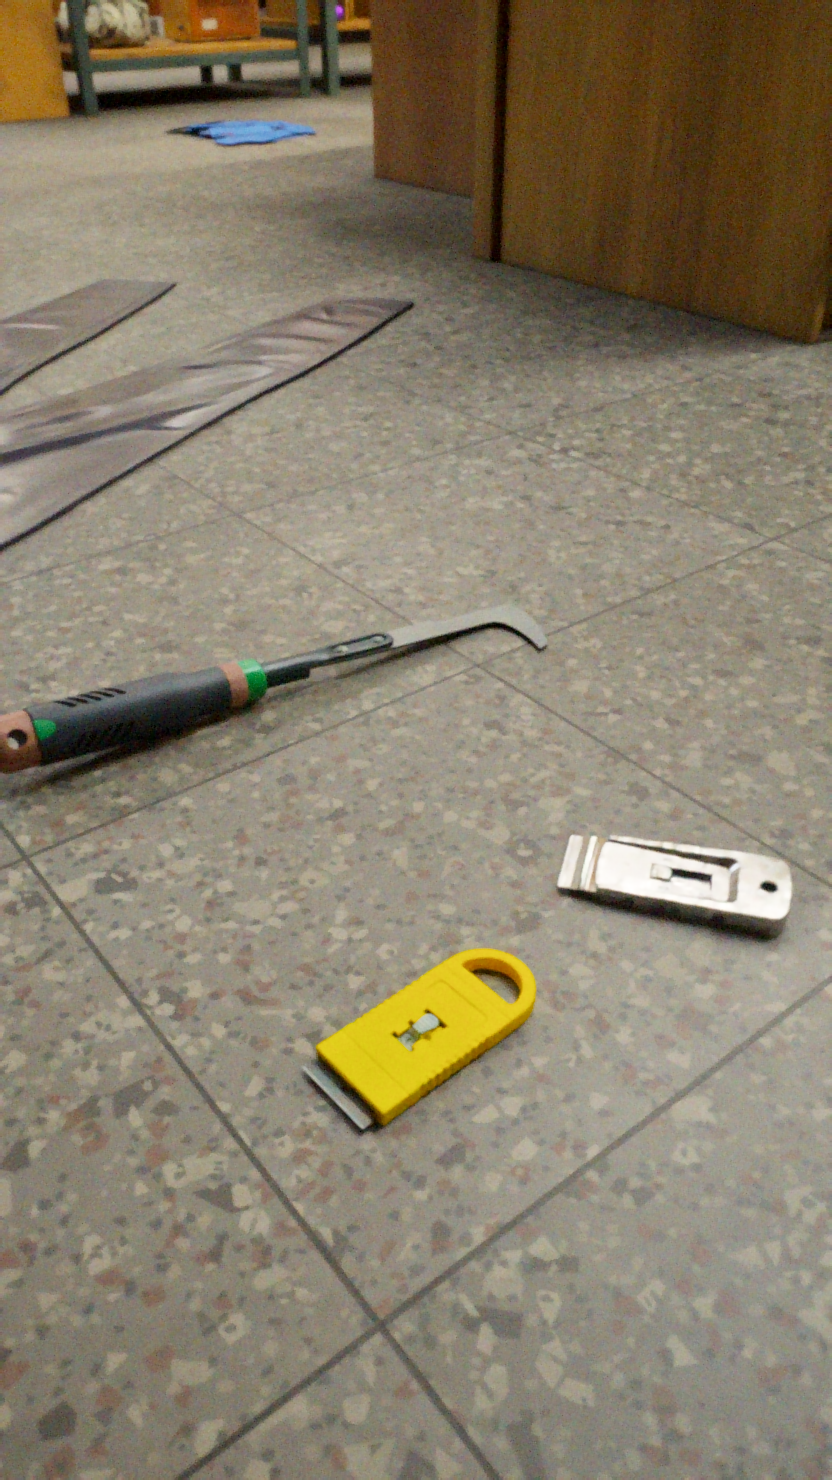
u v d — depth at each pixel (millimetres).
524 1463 339
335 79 3495
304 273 1587
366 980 499
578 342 1304
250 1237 399
